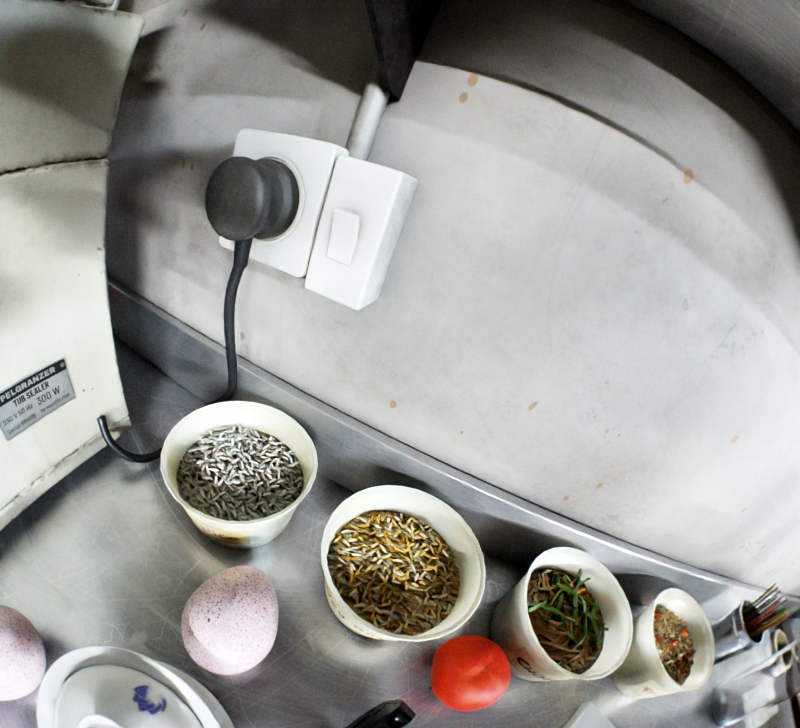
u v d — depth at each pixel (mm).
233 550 213
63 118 77
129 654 86
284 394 274
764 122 76
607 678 182
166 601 158
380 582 195
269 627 145
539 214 166
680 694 150
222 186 146
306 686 148
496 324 204
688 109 102
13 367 113
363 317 233
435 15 124
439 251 195
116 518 186
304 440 255
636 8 78
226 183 145
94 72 75
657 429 193
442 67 142
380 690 159
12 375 113
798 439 142
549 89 130
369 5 85
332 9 133
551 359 201
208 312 283
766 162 90
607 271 166
